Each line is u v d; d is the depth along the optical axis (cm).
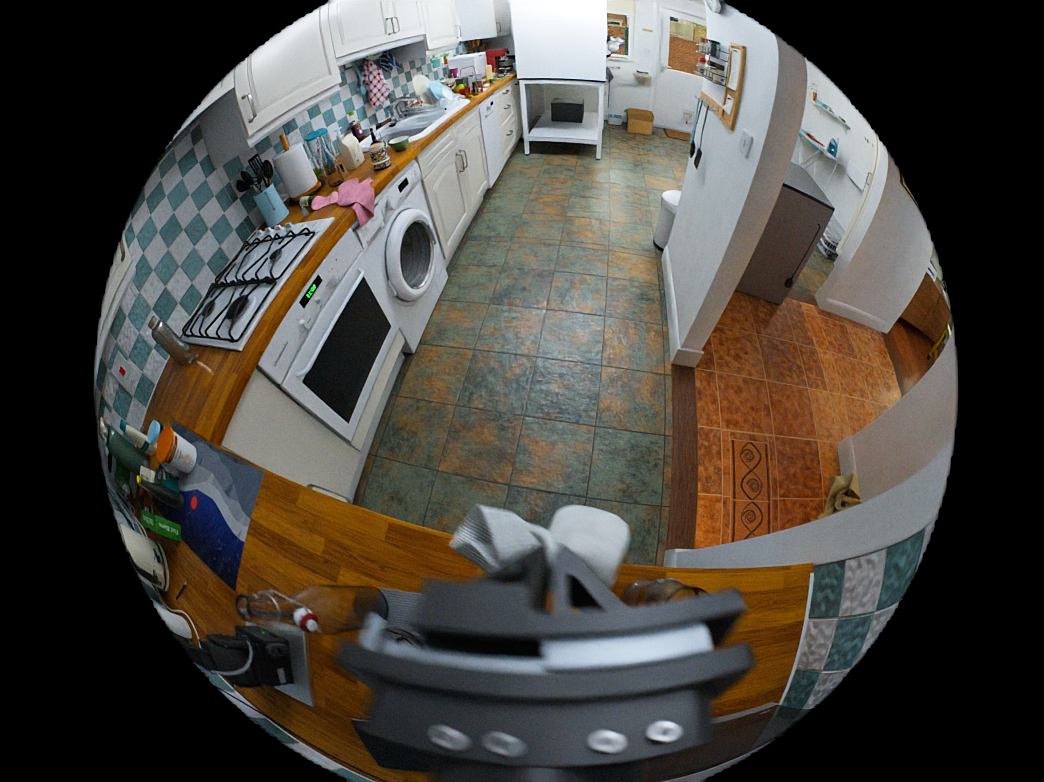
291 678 32.1
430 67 192.5
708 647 5.6
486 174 230.9
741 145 77.2
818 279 198.3
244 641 26.6
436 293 192.5
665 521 128.8
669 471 139.5
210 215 80.6
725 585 40.8
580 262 207.6
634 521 130.3
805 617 34.4
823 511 118.7
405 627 40.8
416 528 49.1
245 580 42.8
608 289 194.4
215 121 50.7
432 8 113.6
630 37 249.5
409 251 173.3
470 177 202.5
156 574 31.5
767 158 67.4
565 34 174.8
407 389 168.5
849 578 28.1
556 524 25.8
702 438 145.5
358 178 116.2
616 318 183.0
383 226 125.2
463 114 162.0
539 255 213.0
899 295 133.9
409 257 177.5
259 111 61.7
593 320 183.0
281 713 27.4
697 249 135.3
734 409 151.3
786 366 161.2
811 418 144.0
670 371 164.4
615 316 183.7
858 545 29.5
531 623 7.0
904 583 12.5
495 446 151.0
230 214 91.2
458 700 5.3
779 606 36.9
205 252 84.6
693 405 153.9
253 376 74.4
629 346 173.2
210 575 42.0
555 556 11.9
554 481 141.5
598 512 25.1
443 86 157.7
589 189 256.8
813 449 135.4
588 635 6.6
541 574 10.0
